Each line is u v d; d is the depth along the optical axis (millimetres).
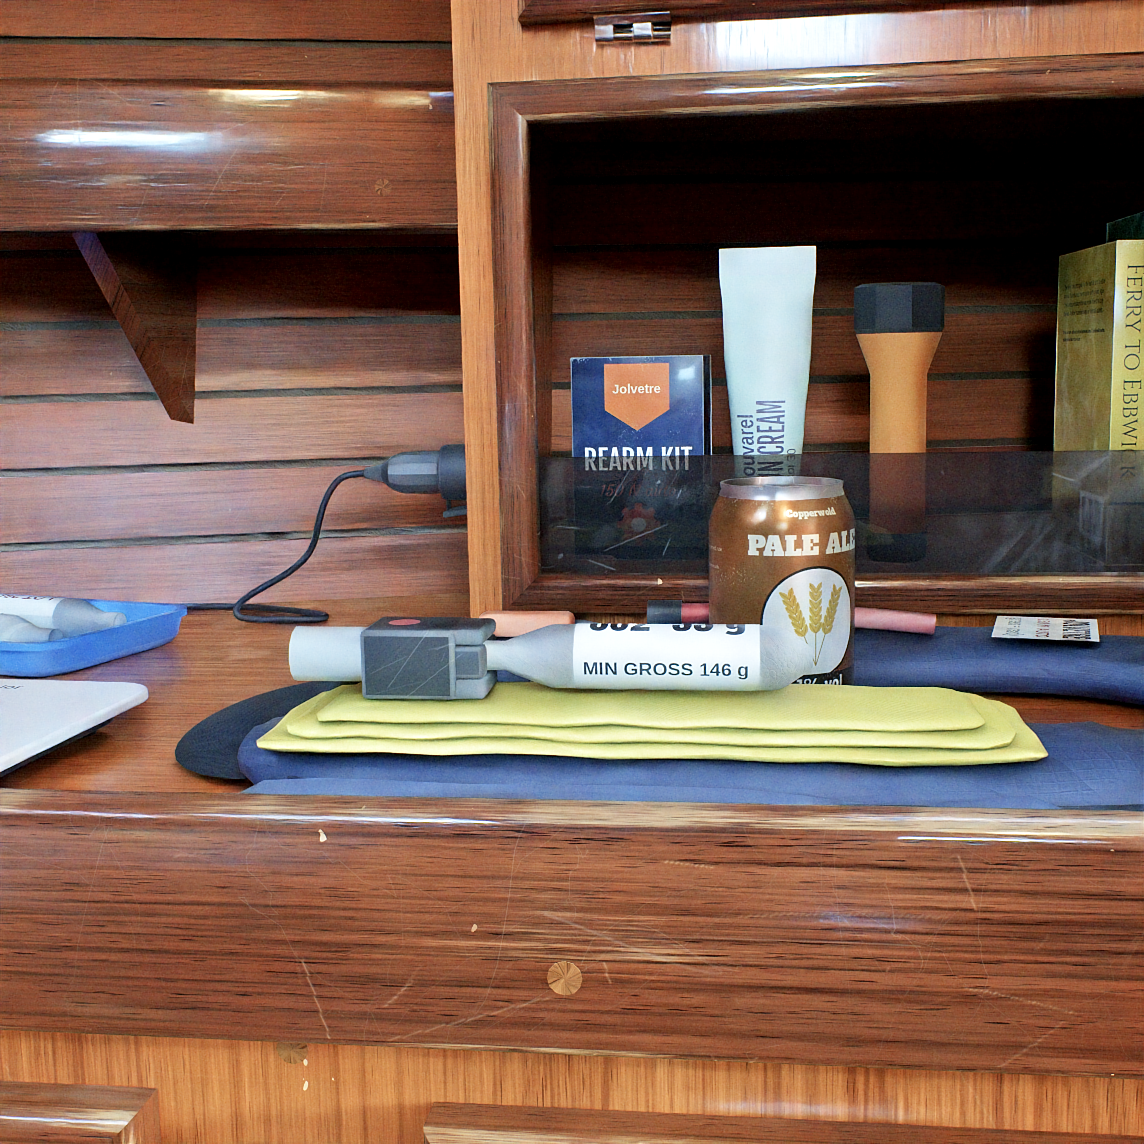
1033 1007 398
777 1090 431
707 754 511
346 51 1091
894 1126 425
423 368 1086
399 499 1076
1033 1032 399
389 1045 427
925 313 856
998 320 1139
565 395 1101
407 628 552
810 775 506
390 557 1072
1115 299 833
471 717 533
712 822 405
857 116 1021
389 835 416
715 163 1122
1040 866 392
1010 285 1141
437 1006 422
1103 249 856
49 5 1061
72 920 434
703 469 903
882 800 496
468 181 813
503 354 811
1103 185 1153
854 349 1125
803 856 401
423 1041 424
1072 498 929
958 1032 402
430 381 1086
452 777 526
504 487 822
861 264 1128
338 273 1079
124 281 939
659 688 548
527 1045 420
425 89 888
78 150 859
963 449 1131
